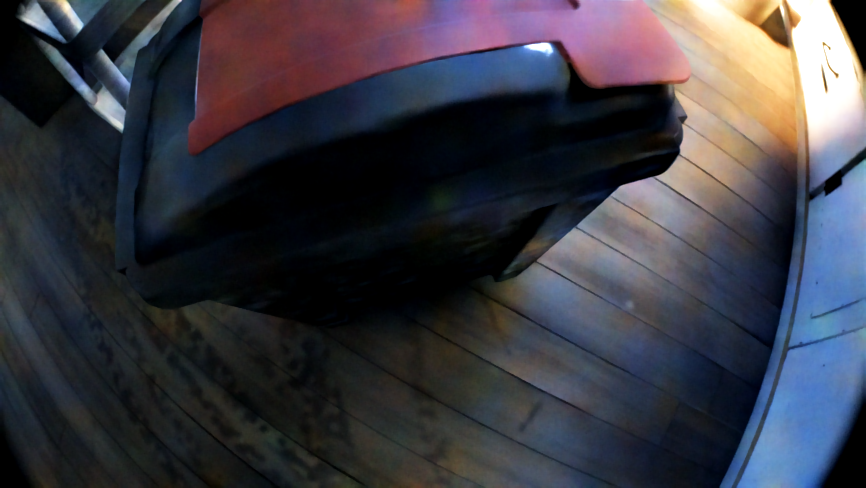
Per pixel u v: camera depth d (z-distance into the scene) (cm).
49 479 54.4
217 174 20.4
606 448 59.0
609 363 63.7
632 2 23.5
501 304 67.6
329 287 46.8
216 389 63.6
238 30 24.4
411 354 65.3
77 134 83.3
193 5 26.8
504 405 62.3
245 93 21.5
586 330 65.5
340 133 19.7
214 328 67.0
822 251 50.3
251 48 23.4
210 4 25.7
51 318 67.4
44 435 58.1
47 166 80.9
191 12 26.6
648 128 26.3
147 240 22.4
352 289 50.9
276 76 21.4
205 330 66.9
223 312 67.9
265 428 61.6
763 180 73.6
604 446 59.2
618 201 72.8
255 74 22.6
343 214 24.9
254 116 20.9
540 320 66.4
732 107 80.0
